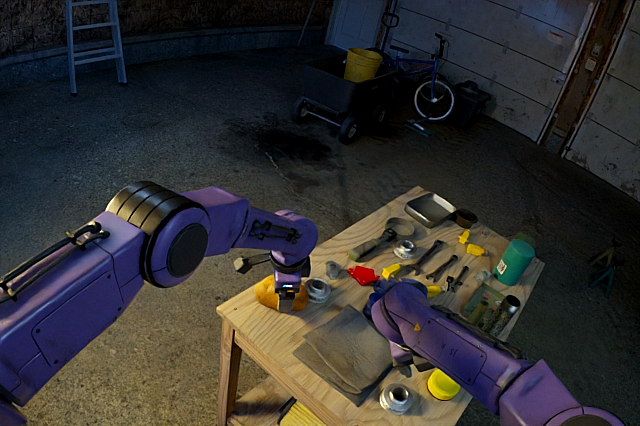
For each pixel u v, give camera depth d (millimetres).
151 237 344
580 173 4170
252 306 890
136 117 3007
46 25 3100
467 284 1079
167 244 353
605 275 2370
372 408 742
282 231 603
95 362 1386
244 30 4926
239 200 475
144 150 2644
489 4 4333
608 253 2569
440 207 1394
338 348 835
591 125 4083
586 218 3261
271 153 2942
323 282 953
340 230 2376
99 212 2060
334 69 3525
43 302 263
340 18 5972
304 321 886
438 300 1023
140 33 3934
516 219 2937
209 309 1729
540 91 4351
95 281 302
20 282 273
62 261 300
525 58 4319
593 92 3892
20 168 2203
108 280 316
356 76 3401
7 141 2405
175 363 1479
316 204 2538
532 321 2063
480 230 1336
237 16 4802
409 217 1307
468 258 1195
